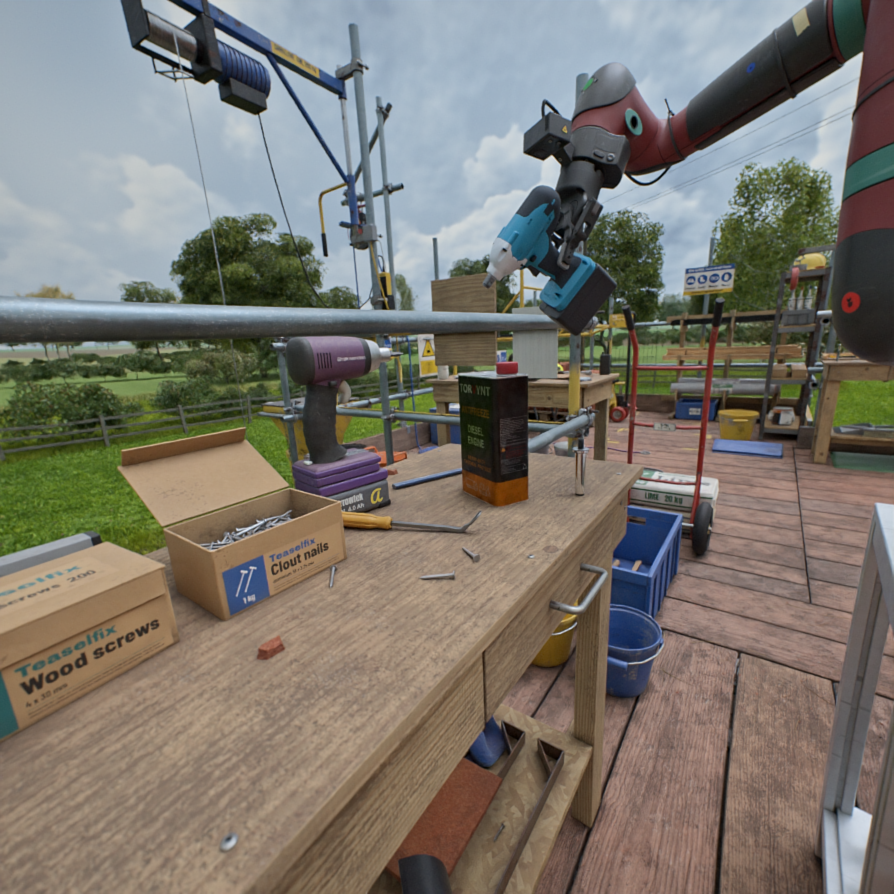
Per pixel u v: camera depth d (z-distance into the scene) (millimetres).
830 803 890
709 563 2076
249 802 259
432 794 384
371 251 2503
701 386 5131
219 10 1896
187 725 314
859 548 2161
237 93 1997
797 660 1466
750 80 689
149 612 378
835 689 1355
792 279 3637
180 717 321
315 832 254
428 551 552
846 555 2101
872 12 479
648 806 1040
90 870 234
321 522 506
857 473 3200
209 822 251
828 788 886
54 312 514
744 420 4028
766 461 3568
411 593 463
